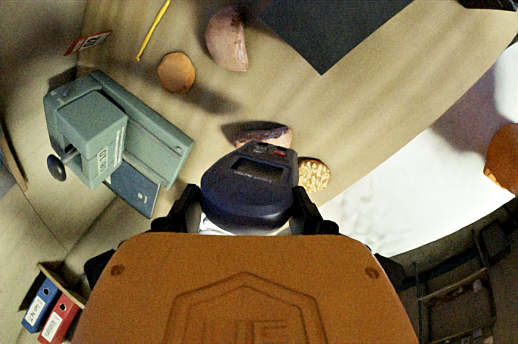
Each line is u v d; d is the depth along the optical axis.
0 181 0.251
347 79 0.233
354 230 0.549
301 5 0.106
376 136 0.266
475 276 0.828
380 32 0.181
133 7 0.228
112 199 1.140
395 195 0.437
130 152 0.401
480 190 0.329
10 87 0.168
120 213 1.150
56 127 0.246
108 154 0.318
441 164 0.346
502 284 0.631
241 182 0.136
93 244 0.935
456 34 0.133
